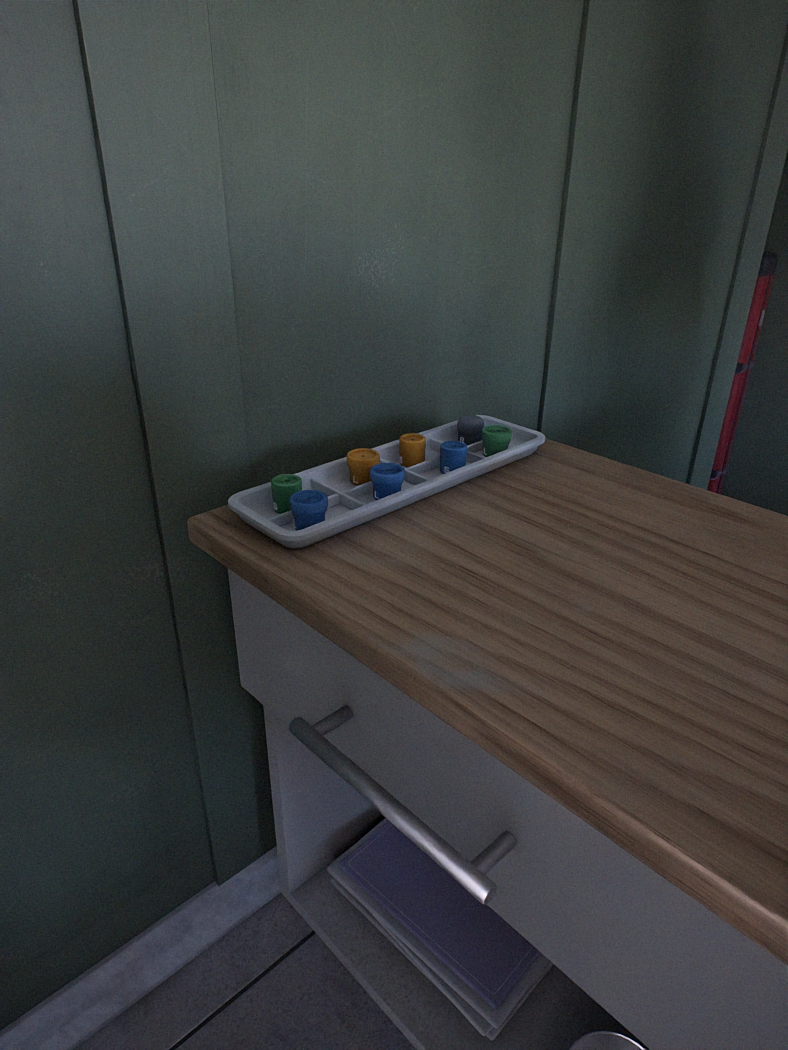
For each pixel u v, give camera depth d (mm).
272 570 431
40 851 577
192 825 689
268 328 554
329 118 527
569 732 312
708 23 814
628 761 297
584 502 519
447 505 513
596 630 379
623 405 991
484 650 363
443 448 543
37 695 527
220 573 596
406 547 458
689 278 994
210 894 731
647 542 466
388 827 707
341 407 634
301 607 411
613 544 463
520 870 368
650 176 841
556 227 754
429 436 601
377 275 610
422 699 350
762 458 1337
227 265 505
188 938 721
